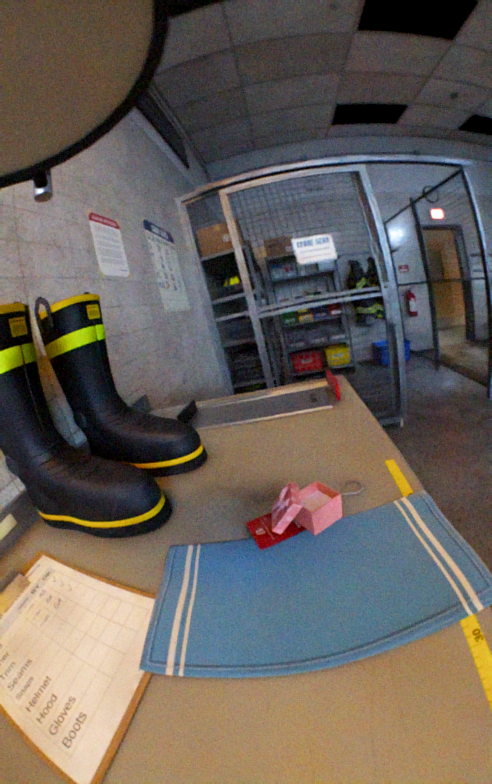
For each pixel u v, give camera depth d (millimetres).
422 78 1107
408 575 186
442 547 195
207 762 65
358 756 54
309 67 1274
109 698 111
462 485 1133
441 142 2293
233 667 146
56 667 130
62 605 213
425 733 51
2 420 297
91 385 483
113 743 71
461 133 1940
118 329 876
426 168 2598
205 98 1677
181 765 62
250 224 3515
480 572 146
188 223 1728
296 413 628
